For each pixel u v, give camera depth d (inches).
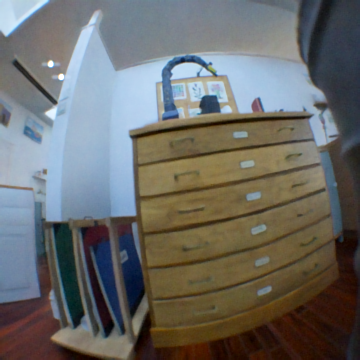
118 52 71.01
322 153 35.15
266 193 22.23
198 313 18.44
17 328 11.40
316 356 7.45
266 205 21.82
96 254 20.59
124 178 53.36
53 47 51.47
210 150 23.88
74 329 16.06
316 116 58.96
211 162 23.46
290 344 11.23
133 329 17.24
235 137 24.29
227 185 22.96
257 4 51.30
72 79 33.76
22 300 20.54
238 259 20.19
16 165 69.04
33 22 34.21
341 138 9.83
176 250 20.72
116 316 18.06
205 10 56.49
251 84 62.18
